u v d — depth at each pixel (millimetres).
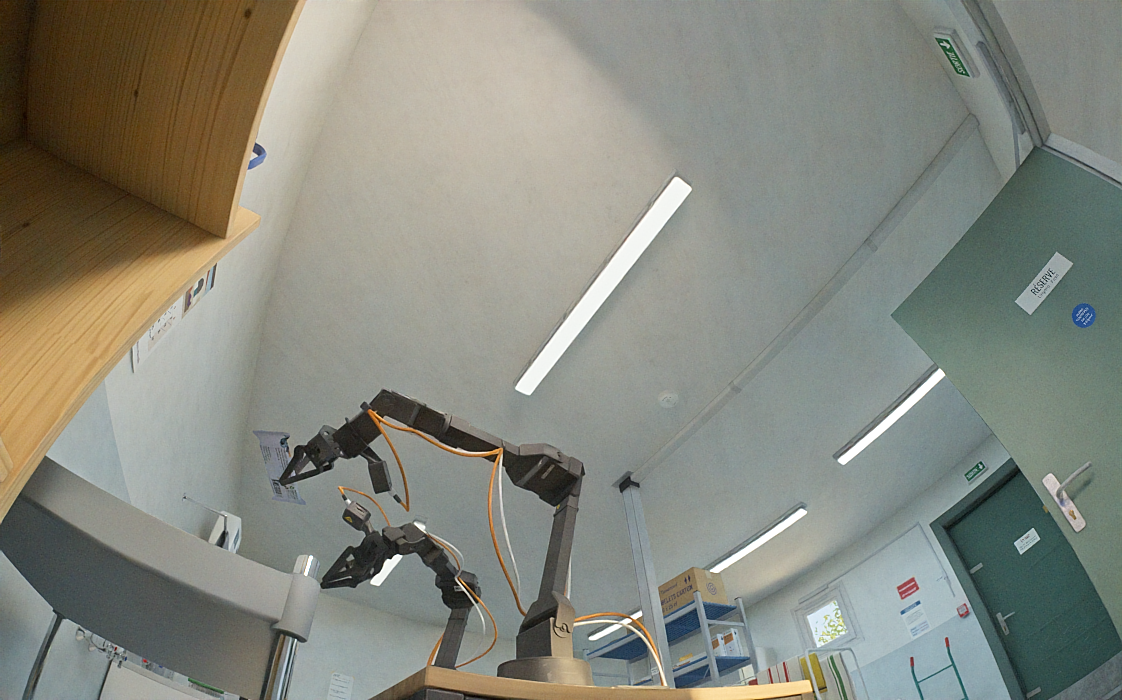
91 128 289
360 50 1302
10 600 412
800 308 2050
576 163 1618
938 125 1450
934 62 1279
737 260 1887
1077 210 911
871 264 1899
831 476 2955
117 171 324
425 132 1513
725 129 1537
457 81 1408
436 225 1744
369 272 1851
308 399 2279
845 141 1540
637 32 1321
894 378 2381
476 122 1505
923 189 1606
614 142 1572
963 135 1425
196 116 311
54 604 469
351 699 3259
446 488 2774
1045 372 948
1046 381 937
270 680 294
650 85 1440
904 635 2838
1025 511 2440
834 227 1784
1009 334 1103
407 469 2650
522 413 2392
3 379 170
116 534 282
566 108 1489
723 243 1836
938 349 1355
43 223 250
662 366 2236
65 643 624
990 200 1647
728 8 1253
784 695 394
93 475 740
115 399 781
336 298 1917
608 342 2133
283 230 1644
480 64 1376
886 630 3008
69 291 242
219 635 380
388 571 3343
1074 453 787
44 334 209
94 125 288
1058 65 1130
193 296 1047
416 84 1402
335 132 1477
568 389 2302
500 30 1306
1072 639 1621
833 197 1697
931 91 1361
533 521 3034
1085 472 737
